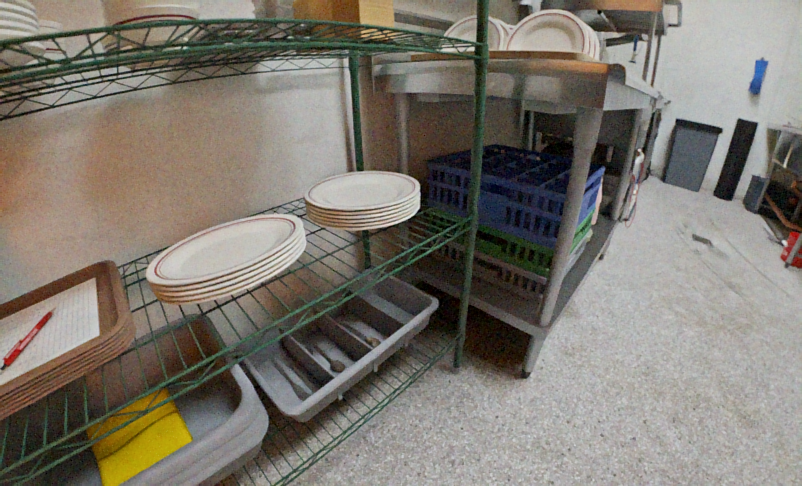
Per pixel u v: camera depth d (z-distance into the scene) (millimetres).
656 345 1072
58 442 233
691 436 727
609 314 1256
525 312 930
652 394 883
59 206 462
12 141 366
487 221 984
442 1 1013
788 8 1723
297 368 814
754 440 663
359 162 968
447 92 768
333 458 777
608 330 1172
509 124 1683
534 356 935
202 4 526
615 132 1432
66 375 285
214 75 611
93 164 490
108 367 575
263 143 767
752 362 918
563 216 714
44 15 335
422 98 857
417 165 1242
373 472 745
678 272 1513
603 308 1293
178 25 222
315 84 809
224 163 709
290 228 567
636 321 1203
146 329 675
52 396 483
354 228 631
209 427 579
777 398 762
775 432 664
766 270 1482
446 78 752
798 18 1700
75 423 520
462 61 671
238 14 589
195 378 691
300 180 890
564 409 884
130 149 537
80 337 330
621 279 1480
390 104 1031
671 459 682
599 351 1079
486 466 750
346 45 358
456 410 913
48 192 439
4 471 191
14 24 168
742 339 1031
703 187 2958
